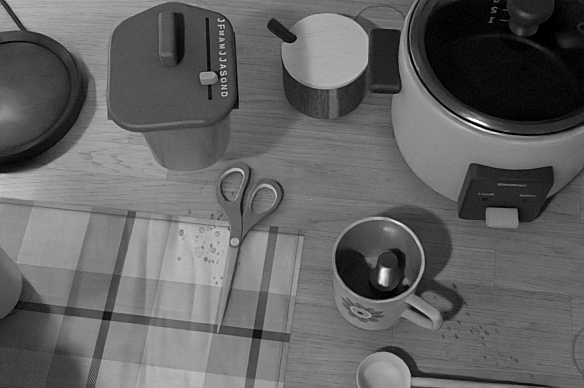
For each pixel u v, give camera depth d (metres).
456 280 0.868
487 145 0.761
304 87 0.912
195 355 0.844
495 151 0.766
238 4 1.041
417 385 0.799
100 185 0.936
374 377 0.824
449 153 0.805
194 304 0.868
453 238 0.889
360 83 0.927
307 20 0.938
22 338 0.861
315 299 0.866
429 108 0.775
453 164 0.818
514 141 0.750
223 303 0.860
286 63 0.913
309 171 0.932
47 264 0.896
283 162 0.939
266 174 0.933
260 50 1.008
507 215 0.830
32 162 0.954
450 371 0.826
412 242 0.792
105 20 1.039
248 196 0.914
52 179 0.943
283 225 0.905
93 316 0.868
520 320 0.846
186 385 0.831
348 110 0.957
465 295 0.860
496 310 0.852
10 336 0.862
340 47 0.919
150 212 0.919
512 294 0.859
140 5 1.047
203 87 0.690
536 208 0.836
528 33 0.761
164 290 0.877
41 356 0.851
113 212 0.920
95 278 0.886
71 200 0.930
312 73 0.906
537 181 0.785
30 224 0.918
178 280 0.881
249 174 0.927
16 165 0.953
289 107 0.971
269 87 0.984
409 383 0.799
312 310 0.861
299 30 0.932
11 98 0.974
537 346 0.834
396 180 0.922
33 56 1.000
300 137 0.952
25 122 0.959
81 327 0.863
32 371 0.845
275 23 0.921
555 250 0.878
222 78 0.693
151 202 0.924
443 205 0.907
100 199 0.929
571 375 0.819
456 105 0.758
